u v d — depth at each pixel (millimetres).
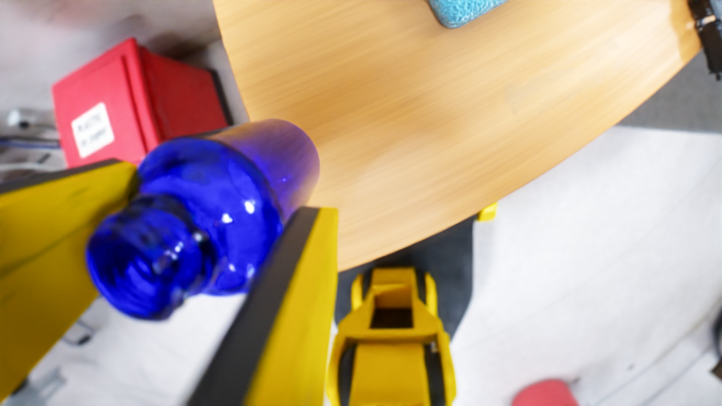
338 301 668
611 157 1007
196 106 757
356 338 362
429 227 147
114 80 520
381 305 520
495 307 821
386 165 156
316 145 155
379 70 170
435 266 727
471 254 743
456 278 718
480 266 870
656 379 650
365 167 154
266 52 167
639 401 605
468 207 152
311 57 168
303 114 159
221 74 986
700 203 956
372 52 172
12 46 377
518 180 158
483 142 163
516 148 163
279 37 170
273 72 164
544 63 178
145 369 508
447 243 750
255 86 161
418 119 164
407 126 162
